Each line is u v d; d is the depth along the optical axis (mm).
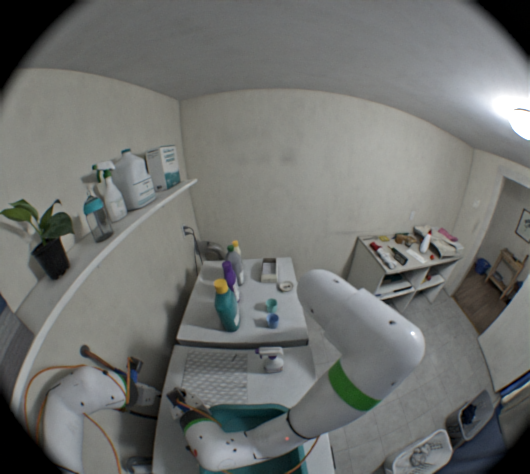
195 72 572
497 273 1644
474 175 1262
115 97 380
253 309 930
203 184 1377
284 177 1405
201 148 1213
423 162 1327
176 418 273
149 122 696
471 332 1206
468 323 1339
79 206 350
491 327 888
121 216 476
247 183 1410
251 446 215
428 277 1638
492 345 757
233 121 1127
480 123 460
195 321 841
